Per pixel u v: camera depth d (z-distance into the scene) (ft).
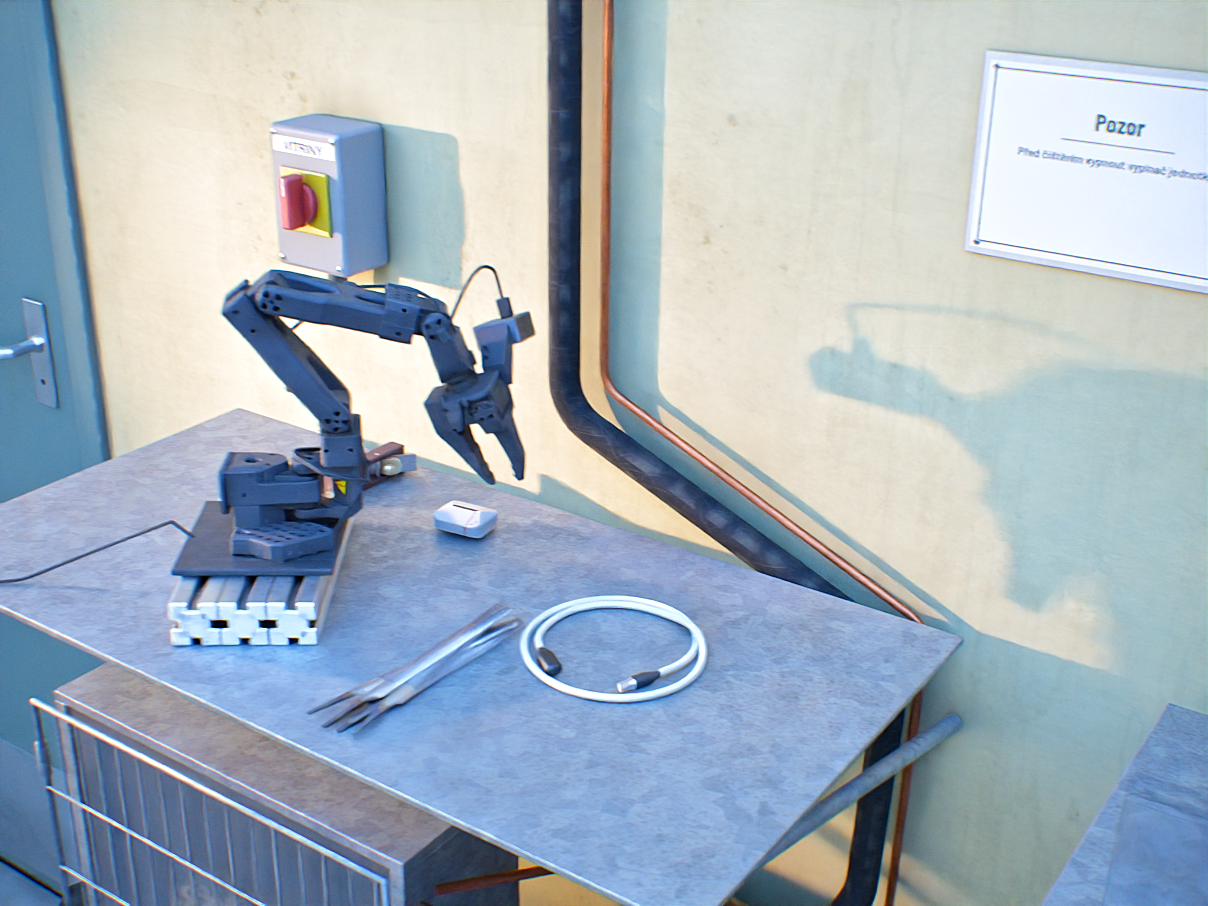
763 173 4.301
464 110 4.849
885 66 3.987
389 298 4.079
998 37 3.791
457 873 4.392
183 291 5.961
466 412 4.251
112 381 6.430
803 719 3.805
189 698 3.883
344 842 4.268
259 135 5.426
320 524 4.431
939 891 4.783
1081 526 4.096
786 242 4.331
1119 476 3.987
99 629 4.172
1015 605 4.291
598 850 3.326
